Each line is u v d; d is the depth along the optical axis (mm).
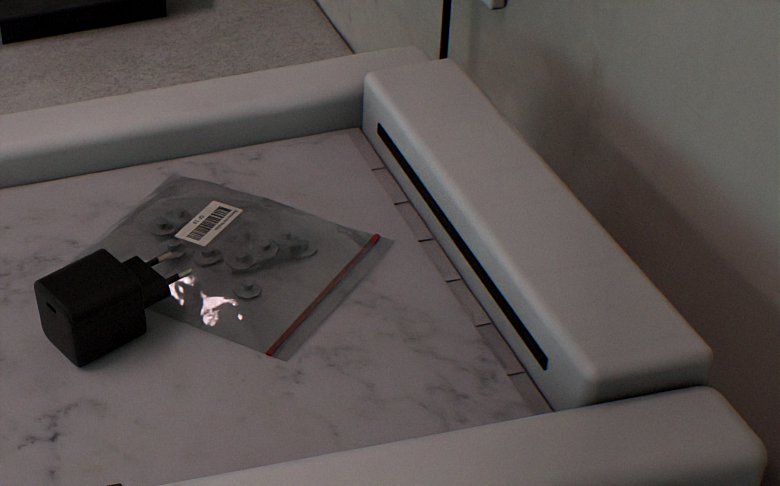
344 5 1242
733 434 523
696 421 531
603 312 574
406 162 726
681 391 547
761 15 604
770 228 626
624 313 572
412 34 1071
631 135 743
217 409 607
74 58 1287
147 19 1338
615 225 781
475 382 601
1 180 791
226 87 806
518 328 607
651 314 569
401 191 740
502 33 894
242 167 776
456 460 529
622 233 774
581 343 560
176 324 662
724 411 534
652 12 698
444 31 931
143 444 594
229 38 1283
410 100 743
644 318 568
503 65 902
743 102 630
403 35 1093
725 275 672
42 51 1308
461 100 737
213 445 588
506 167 676
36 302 691
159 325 663
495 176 671
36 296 646
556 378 576
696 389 547
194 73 1232
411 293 660
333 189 745
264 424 595
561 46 810
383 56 815
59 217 755
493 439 536
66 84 1245
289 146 789
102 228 741
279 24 1295
